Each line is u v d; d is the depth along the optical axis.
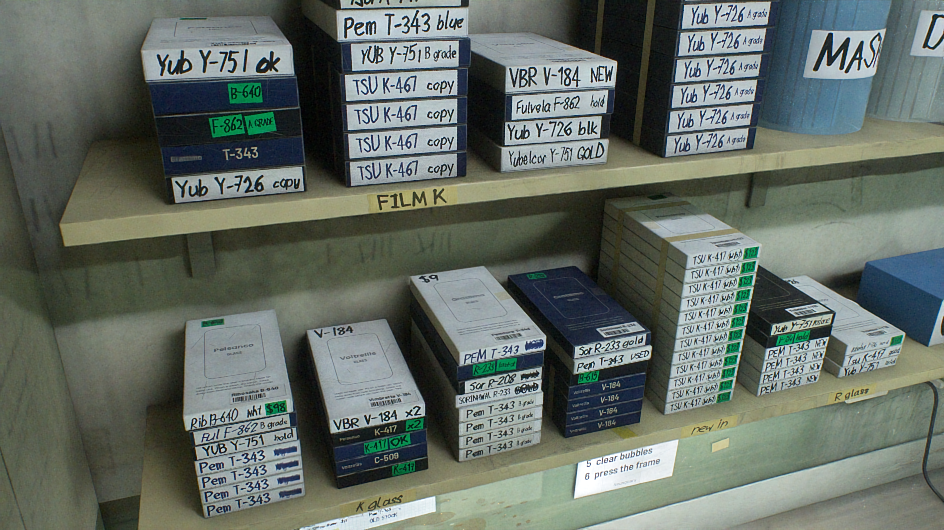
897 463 1.355
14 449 0.577
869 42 0.720
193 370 0.681
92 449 0.819
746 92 0.669
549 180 0.621
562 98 0.609
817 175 1.014
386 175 0.587
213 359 0.699
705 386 0.819
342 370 0.744
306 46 0.696
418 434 0.711
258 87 0.528
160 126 0.514
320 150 0.673
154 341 0.793
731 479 1.220
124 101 0.689
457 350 0.692
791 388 0.868
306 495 0.695
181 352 0.808
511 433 0.748
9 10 0.631
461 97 0.582
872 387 0.884
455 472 0.727
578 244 0.927
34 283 0.701
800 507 1.308
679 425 0.801
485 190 0.605
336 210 0.569
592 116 0.628
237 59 0.517
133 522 0.874
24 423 0.612
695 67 0.641
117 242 0.738
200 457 0.639
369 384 0.722
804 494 1.296
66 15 0.646
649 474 1.140
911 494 1.343
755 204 0.987
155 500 0.686
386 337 0.804
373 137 0.571
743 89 0.667
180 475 0.717
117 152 0.658
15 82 0.654
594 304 0.811
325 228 0.806
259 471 0.665
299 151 0.557
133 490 0.857
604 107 0.626
